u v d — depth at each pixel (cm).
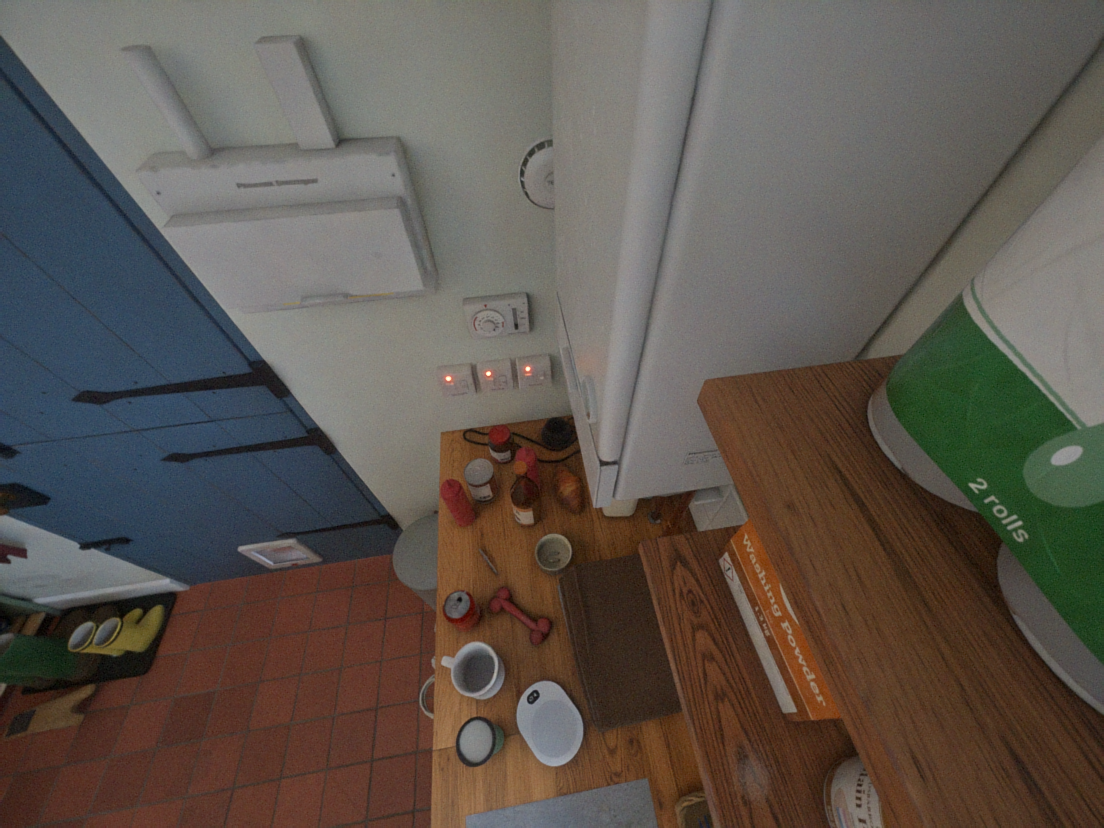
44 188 63.0
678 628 51.8
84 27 50.9
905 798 17.6
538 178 69.0
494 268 85.3
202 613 179.8
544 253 84.4
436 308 90.8
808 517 24.8
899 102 25.3
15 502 117.6
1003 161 29.5
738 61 22.4
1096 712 18.9
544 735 79.5
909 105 25.6
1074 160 27.2
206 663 168.2
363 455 129.1
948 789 17.4
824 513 24.9
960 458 22.4
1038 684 19.6
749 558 48.1
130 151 61.1
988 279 20.6
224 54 54.7
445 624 93.3
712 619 52.4
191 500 133.9
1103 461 17.0
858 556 23.3
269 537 161.8
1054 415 18.2
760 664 49.4
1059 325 17.5
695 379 43.8
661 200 28.0
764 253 32.6
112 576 167.2
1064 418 17.9
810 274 35.0
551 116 65.9
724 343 40.1
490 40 57.6
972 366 21.0
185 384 96.1
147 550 155.0
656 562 56.8
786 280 35.1
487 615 94.3
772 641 46.0
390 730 154.4
